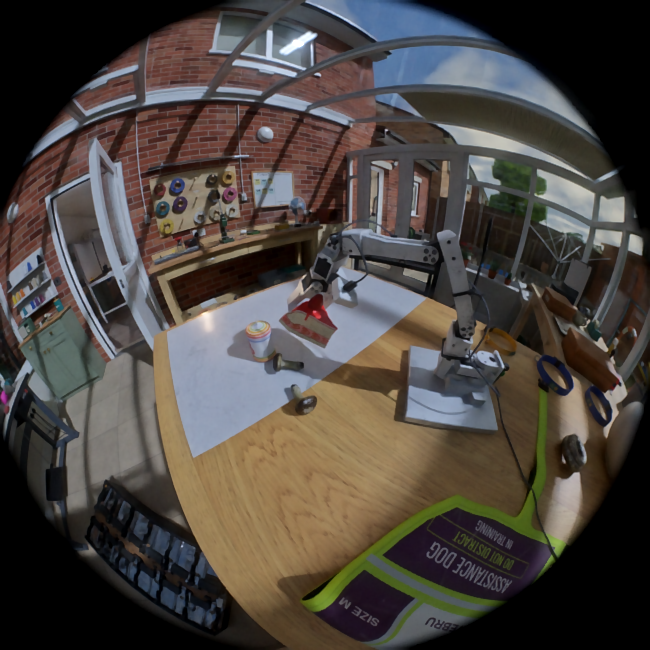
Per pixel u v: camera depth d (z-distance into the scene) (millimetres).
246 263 2363
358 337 433
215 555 99
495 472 155
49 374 686
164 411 262
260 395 309
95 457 613
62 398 835
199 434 238
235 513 151
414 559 94
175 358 377
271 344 365
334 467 210
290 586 80
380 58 1301
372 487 183
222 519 141
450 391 273
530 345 1324
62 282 813
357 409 285
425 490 167
